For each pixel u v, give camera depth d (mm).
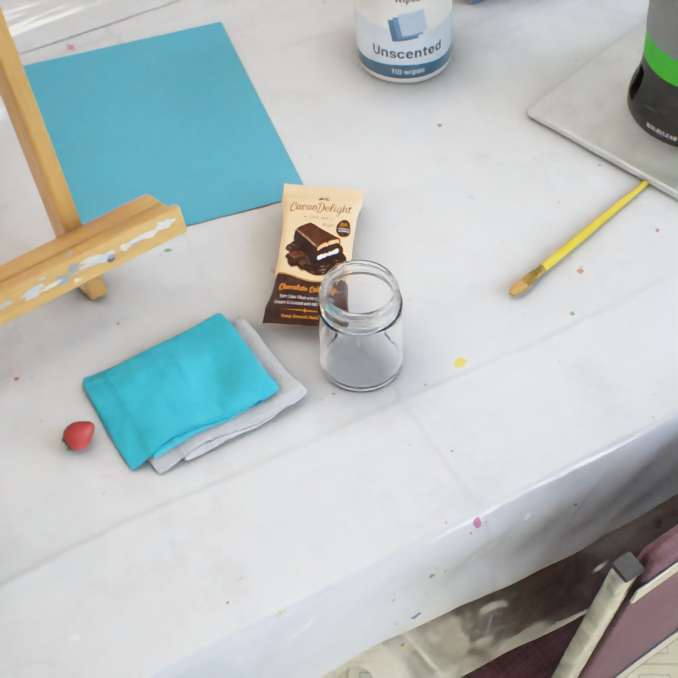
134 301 1431
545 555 1382
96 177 1535
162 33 1686
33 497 1287
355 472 1312
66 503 1284
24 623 1210
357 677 2009
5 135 1573
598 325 1428
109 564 1247
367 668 1330
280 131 1589
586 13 1729
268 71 1650
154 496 1291
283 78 1643
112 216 1391
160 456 1313
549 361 1398
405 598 1303
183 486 1298
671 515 1615
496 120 1609
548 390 1376
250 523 1275
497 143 1586
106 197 1518
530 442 1338
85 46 1669
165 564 1248
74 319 1415
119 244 1344
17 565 1243
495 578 1362
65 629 1207
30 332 1404
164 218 1362
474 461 1323
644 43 1566
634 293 1455
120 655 1193
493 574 1357
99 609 1220
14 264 1350
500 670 1503
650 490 1420
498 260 1478
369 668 1333
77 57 1655
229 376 1350
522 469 1319
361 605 1267
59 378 1370
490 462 1323
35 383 1366
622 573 1136
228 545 1261
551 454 1330
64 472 1304
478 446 1334
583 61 1675
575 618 1536
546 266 1462
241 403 1328
